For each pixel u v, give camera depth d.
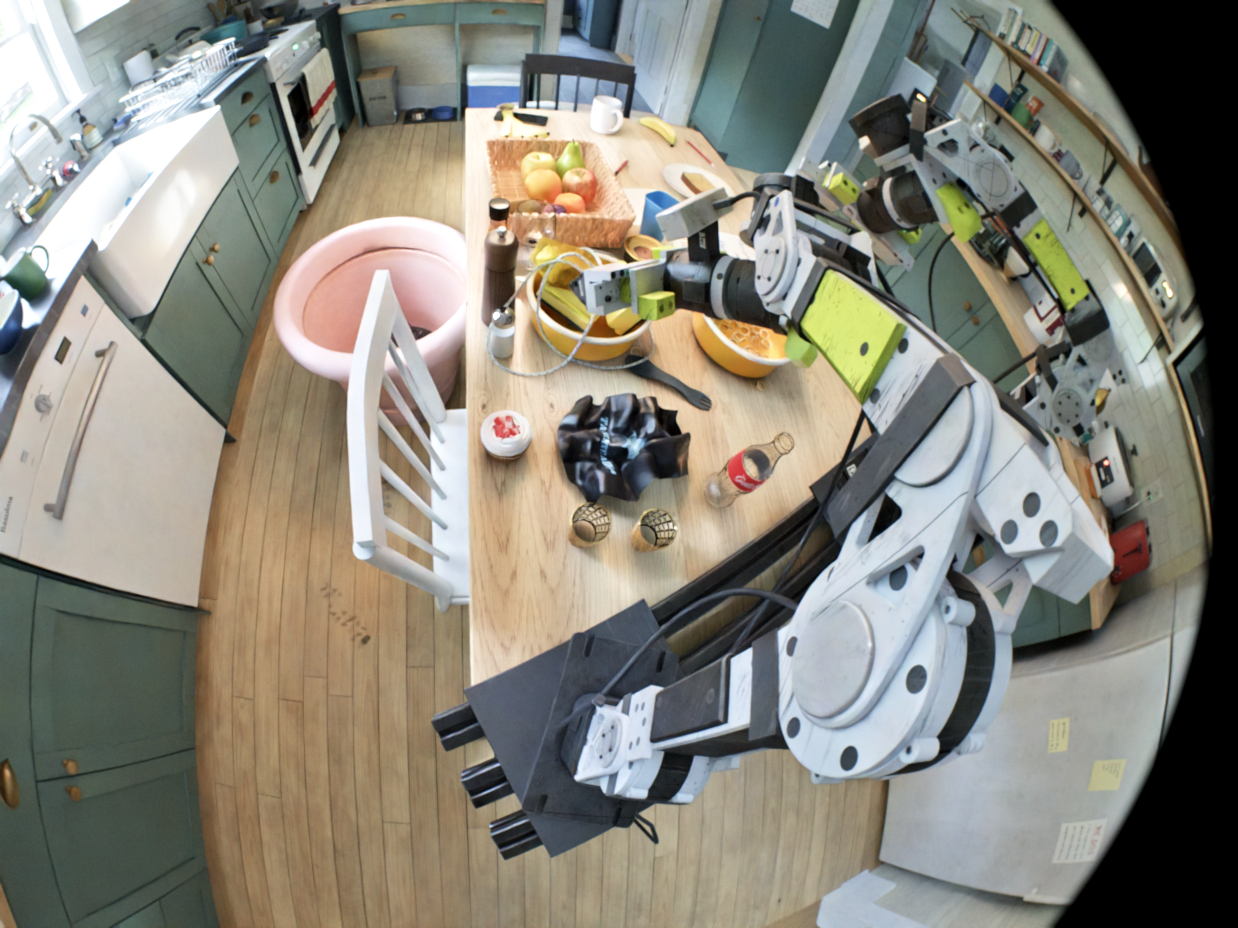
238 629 1.173
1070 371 0.138
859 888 0.660
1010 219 0.142
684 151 0.959
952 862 0.387
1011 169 0.113
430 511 0.734
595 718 0.342
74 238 0.862
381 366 0.563
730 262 0.308
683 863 0.884
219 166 1.019
